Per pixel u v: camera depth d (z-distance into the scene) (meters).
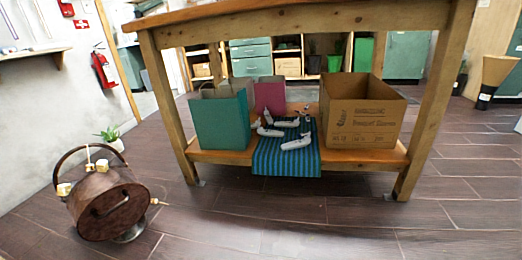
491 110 1.436
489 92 1.360
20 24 0.974
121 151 1.480
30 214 0.908
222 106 0.813
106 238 0.671
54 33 1.167
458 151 1.031
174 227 0.818
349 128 0.780
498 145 1.014
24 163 1.023
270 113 1.231
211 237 0.764
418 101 1.779
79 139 1.380
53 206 0.961
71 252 0.707
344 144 0.821
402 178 0.754
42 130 1.127
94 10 1.440
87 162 1.377
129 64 3.083
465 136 1.154
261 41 2.399
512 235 0.556
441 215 0.695
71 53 1.295
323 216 0.800
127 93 1.835
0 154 0.910
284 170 0.814
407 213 0.737
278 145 0.912
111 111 1.673
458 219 0.662
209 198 0.969
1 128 0.916
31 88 1.059
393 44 2.045
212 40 0.672
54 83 1.193
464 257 0.537
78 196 0.588
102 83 1.524
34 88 1.075
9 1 0.909
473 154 0.984
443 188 0.814
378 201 0.822
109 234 0.677
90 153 1.470
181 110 2.223
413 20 0.498
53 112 1.193
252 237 0.750
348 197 0.873
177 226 0.823
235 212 0.875
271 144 0.924
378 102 0.700
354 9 0.527
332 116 0.775
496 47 1.367
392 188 0.875
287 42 2.726
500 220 0.615
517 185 0.736
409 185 0.741
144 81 3.275
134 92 3.435
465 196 0.749
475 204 0.703
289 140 0.941
